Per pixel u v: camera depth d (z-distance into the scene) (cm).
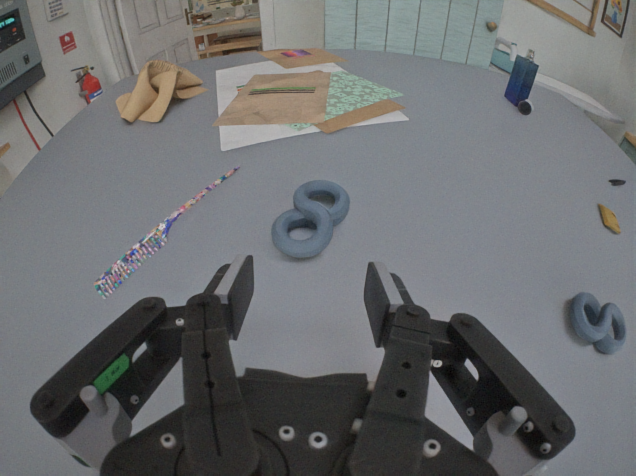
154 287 19.6
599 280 18.6
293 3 93.7
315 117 35.2
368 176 27.8
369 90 42.6
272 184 27.1
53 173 32.3
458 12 60.1
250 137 32.9
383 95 41.4
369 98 40.2
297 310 18.6
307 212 21.7
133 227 23.7
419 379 5.4
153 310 7.6
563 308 17.4
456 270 20.4
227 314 9.3
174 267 20.8
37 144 69.1
